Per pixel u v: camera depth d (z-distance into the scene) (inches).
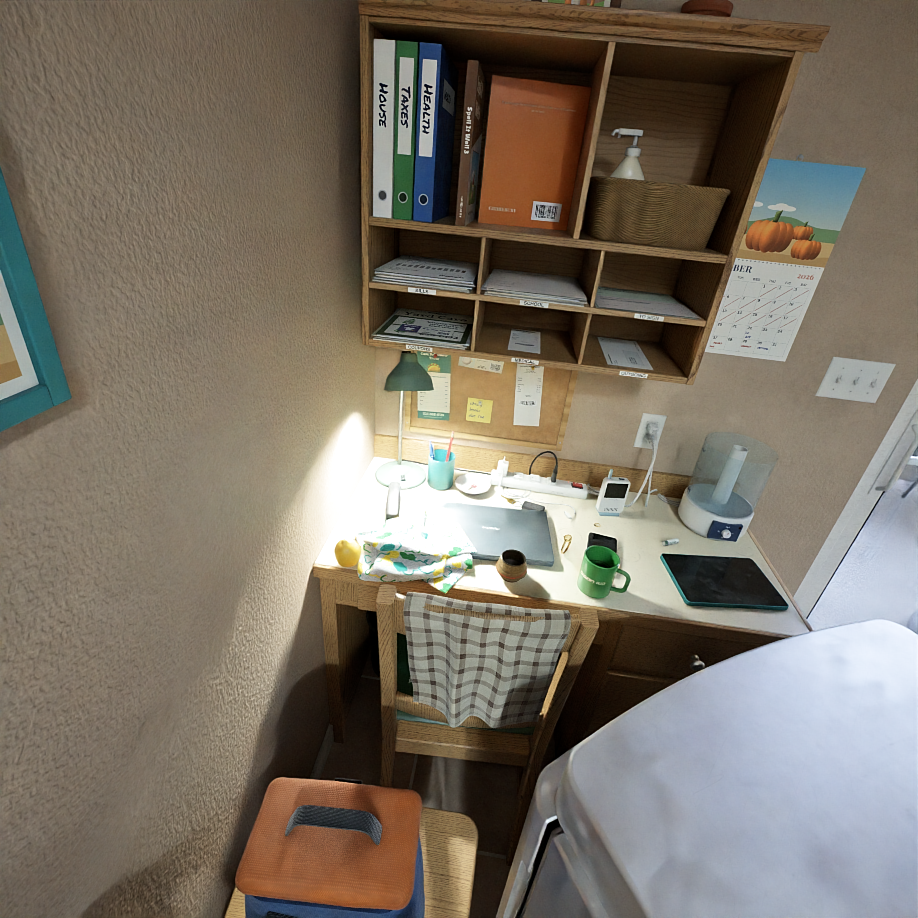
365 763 60.26
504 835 54.87
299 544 42.52
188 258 23.11
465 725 42.25
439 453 60.27
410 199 40.42
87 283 17.80
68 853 20.56
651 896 19.85
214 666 30.73
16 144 14.65
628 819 22.25
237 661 33.79
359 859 24.36
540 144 42.46
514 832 50.34
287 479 38.09
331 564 46.78
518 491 60.69
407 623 33.87
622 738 25.56
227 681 32.72
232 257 26.67
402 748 46.88
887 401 54.36
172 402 23.38
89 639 20.19
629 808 22.65
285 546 39.49
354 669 65.47
